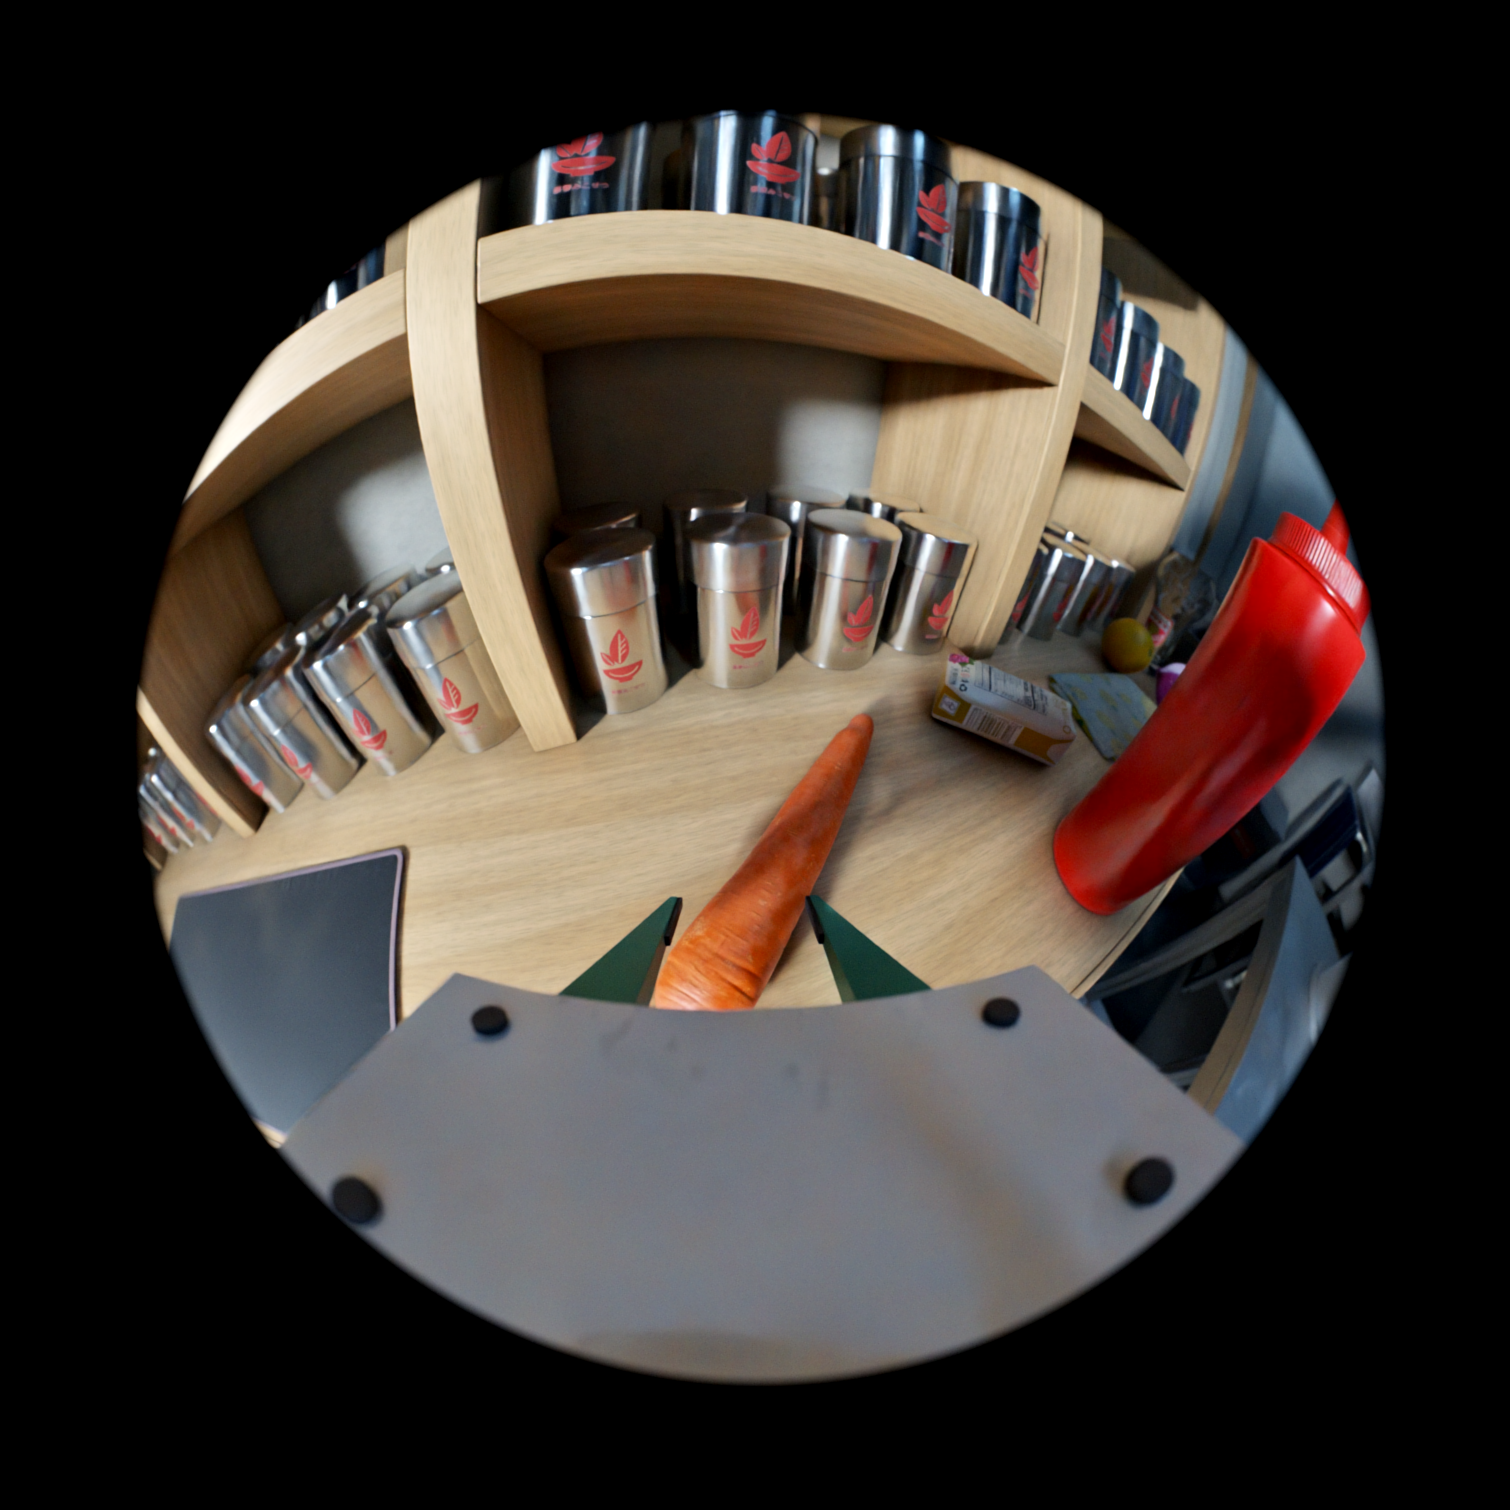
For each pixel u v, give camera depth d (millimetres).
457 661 181
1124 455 270
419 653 163
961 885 186
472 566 138
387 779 205
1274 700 60
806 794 184
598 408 241
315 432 90
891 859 196
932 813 215
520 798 207
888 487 350
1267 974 119
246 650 145
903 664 308
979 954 161
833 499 279
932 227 67
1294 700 51
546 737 225
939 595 275
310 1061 71
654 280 84
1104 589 336
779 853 162
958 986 54
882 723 261
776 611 245
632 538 201
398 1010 116
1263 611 58
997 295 101
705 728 250
